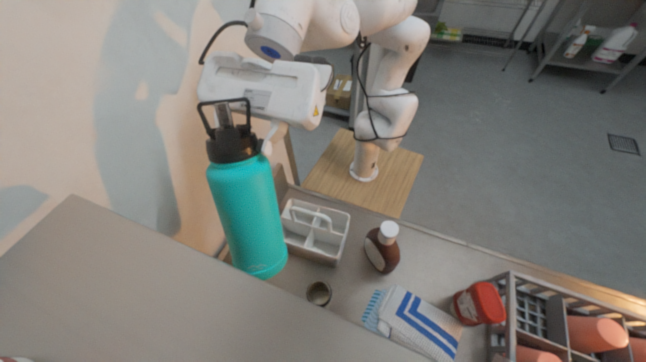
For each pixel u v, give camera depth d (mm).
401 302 663
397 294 681
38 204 284
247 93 327
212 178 316
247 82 330
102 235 235
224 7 445
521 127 2228
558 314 600
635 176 1879
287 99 300
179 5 368
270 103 310
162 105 390
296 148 2255
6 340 190
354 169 1058
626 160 1964
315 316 186
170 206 465
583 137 2120
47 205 292
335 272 743
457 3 2802
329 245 786
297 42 328
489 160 2046
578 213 1743
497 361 560
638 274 1503
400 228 808
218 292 200
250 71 333
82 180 318
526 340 605
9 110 243
